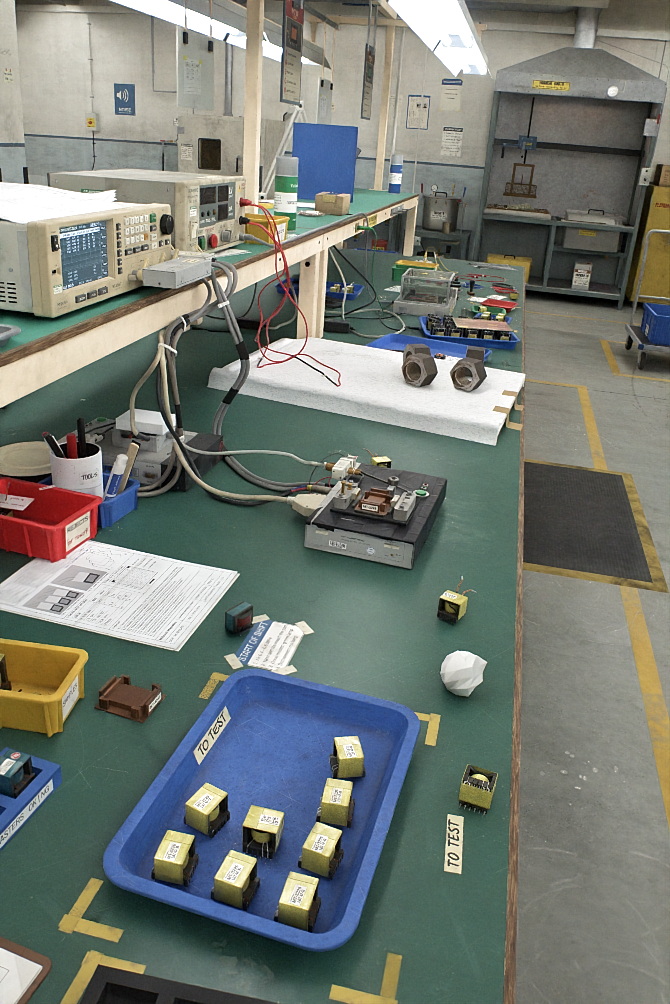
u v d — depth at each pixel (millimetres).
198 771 813
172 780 772
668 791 1863
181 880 677
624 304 8126
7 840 718
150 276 1268
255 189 2394
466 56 3870
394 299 3340
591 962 1448
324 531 1258
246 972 623
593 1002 1376
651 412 4685
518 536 1371
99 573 1162
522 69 7166
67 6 8381
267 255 1883
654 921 1535
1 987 591
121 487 1318
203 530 1312
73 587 1123
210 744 840
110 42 8474
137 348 2340
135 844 706
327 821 753
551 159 7965
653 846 1709
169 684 945
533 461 3792
